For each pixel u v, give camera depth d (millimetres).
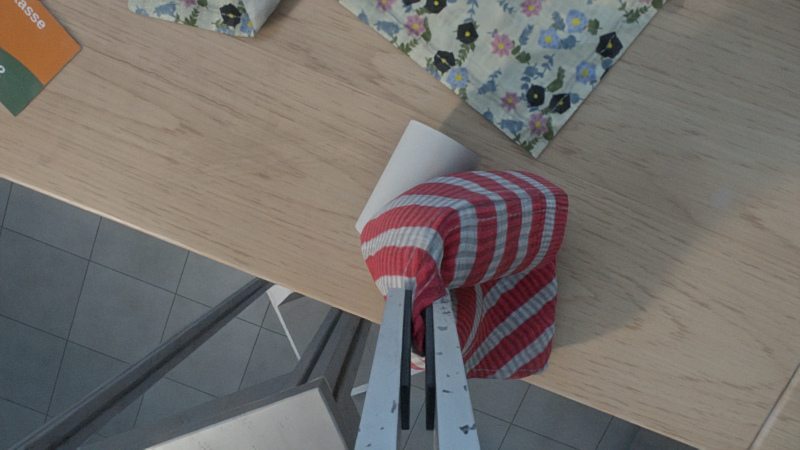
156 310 1293
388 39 196
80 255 1273
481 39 195
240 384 1323
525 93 197
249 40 200
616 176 204
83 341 1318
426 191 143
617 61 196
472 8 193
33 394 1353
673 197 205
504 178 153
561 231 161
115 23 201
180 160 210
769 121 197
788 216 204
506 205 133
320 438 295
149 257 1267
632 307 214
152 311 1294
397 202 149
